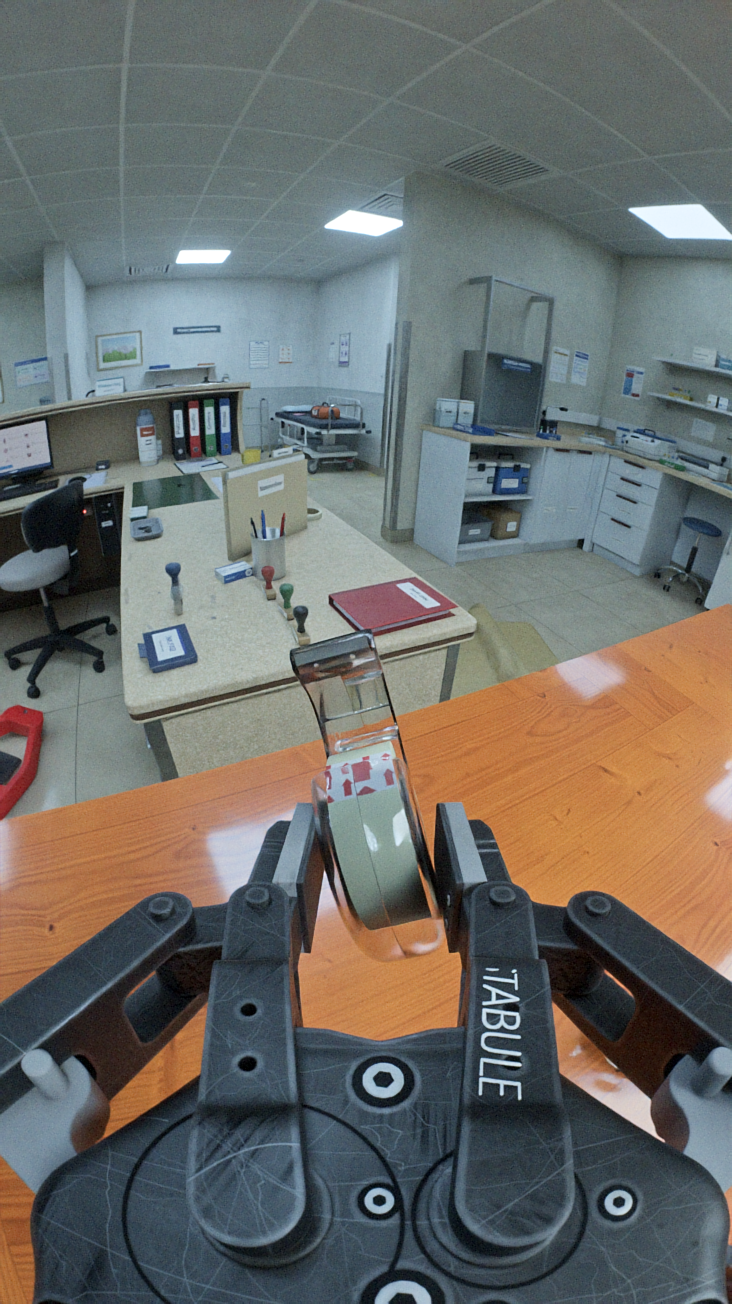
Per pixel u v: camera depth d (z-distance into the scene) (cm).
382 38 76.9
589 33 56.5
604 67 72.6
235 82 100.5
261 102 119.6
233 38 70.8
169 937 6.9
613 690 57.4
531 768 45.5
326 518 141.4
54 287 277.2
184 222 276.6
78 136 113.0
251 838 37.0
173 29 58.7
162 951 6.7
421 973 28.1
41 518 147.4
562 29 58.2
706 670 62.9
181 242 329.5
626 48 58.2
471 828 11.6
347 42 79.4
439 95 114.7
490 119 129.9
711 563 315.4
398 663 89.3
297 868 9.4
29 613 235.9
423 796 42.1
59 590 175.7
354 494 464.3
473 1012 5.2
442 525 313.8
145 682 69.1
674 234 209.0
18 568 162.4
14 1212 9.2
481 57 83.5
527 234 251.6
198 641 79.9
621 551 338.1
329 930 30.7
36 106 77.1
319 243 371.8
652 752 47.7
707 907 31.0
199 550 115.8
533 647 231.4
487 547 324.1
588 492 342.2
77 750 153.6
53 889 29.7
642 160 132.3
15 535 219.2
